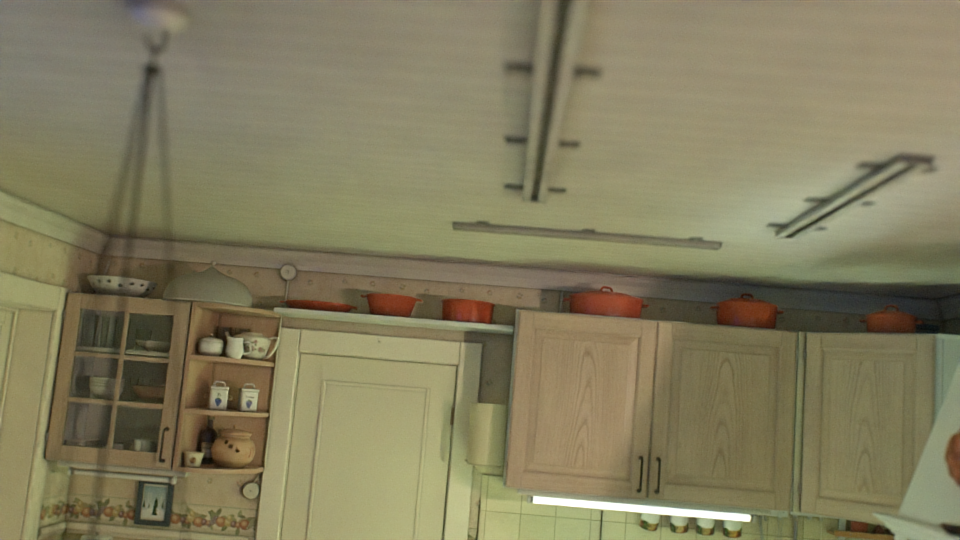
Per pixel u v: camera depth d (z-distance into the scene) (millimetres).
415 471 4072
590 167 2309
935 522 2724
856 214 2581
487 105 1887
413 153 2314
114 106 2115
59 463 3811
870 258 3228
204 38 1641
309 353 4170
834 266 3448
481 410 3878
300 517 4057
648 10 1378
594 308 3861
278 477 4059
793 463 3723
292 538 4046
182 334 3843
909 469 3445
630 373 3772
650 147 2092
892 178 2173
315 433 4105
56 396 3821
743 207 2609
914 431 3449
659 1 1345
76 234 3929
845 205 2475
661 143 2053
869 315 3692
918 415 3446
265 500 4047
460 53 1613
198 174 2761
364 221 3315
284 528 4053
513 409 3759
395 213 3117
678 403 3750
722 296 4120
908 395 3485
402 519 4046
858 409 3591
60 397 3820
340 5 1451
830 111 1754
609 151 2152
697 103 1771
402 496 4059
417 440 4090
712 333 3780
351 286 4186
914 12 1313
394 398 4117
